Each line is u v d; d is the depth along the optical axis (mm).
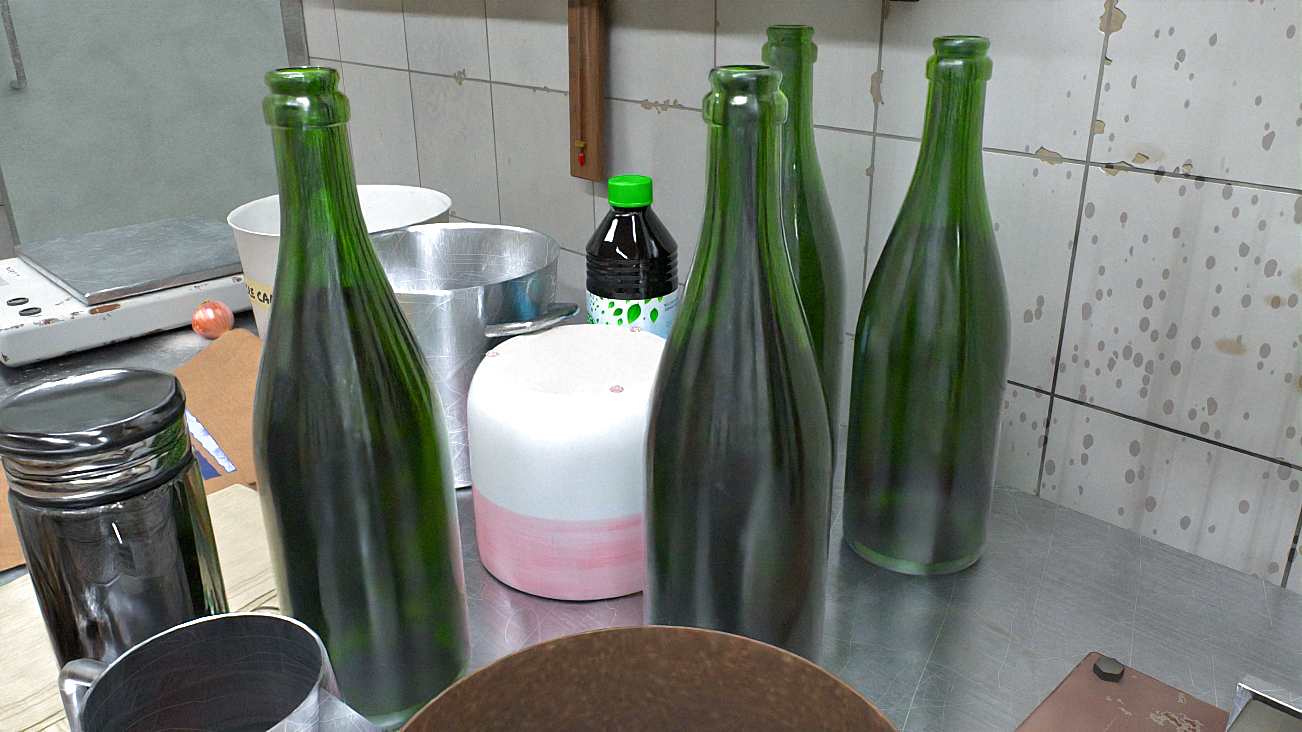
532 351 601
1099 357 637
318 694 331
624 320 672
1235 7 532
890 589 583
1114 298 620
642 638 344
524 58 966
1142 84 575
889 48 684
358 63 1189
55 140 2414
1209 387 594
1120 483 651
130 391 396
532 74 963
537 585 575
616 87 885
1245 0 527
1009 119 637
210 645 371
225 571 588
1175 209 581
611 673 348
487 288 632
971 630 547
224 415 801
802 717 332
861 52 700
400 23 1102
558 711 346
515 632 549
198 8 2599
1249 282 563
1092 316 633
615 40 870
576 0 864
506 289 642
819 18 717
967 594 577
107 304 932
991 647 534
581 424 537
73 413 377
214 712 383
